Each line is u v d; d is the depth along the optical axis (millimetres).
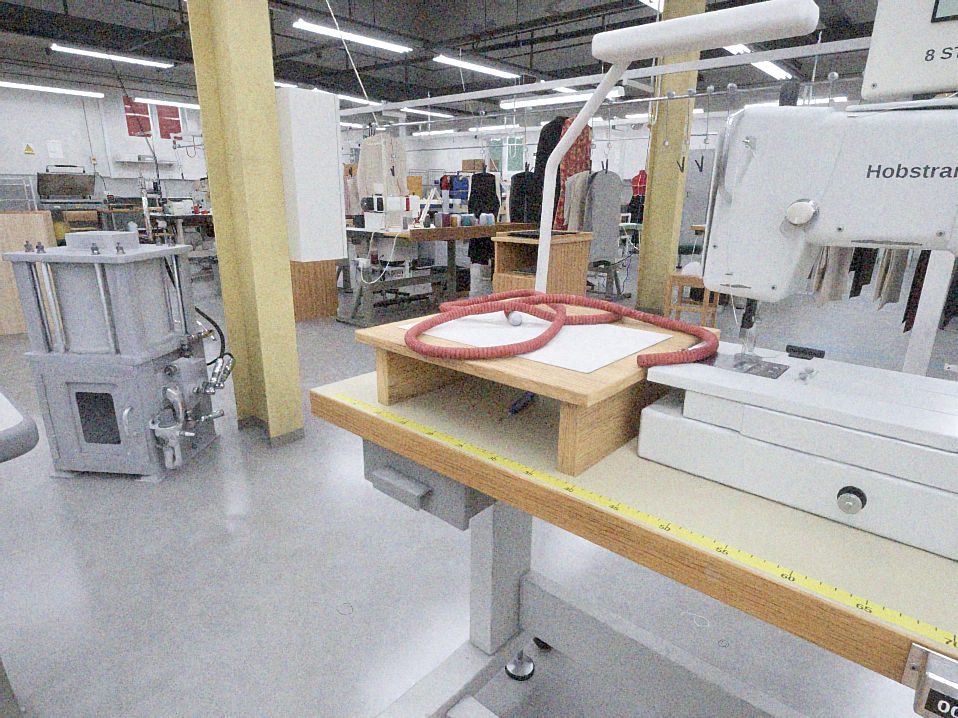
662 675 976
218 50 2156
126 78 10544
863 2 9234
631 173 12435
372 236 4120
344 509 1951
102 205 10061
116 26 9136
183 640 1375
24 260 1897
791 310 5484
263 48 2045
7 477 2135
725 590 459
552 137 4623
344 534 1808
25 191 9717
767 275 538
